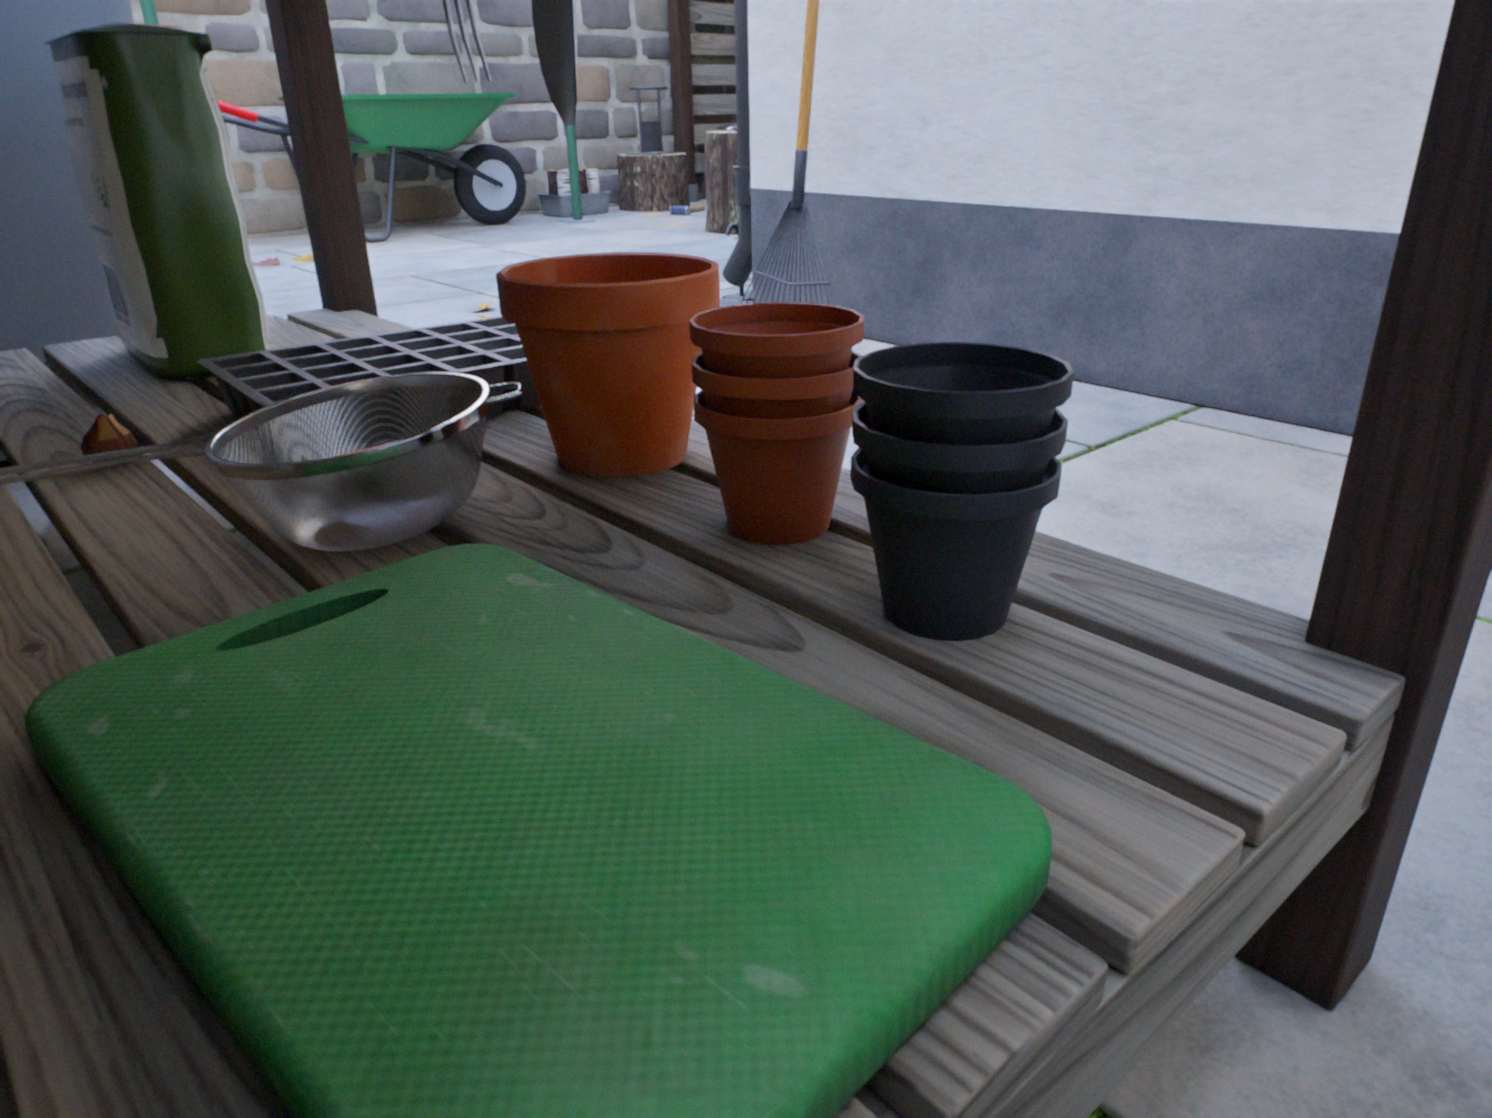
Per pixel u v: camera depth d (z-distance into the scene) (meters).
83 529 0.709
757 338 0.591
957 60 1.910
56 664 0.536
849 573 0.623
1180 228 1.686
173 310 1.063
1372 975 0.611
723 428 0.623
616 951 0.311
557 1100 0.265
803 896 0.331
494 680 0.459
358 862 0.349
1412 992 0.599
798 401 0.612
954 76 1.924
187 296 1.066
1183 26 1.594
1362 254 1.497
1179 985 0.401
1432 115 0.431
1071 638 0.544
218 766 0.402
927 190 2.044
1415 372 0.463
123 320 1.170
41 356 1.486
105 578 0.634
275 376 0.907
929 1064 0.305
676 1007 0.291
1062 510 1.309
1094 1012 0.347
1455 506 0.466
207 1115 0.293
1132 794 0.422
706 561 0.659
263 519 0.659
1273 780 0.429
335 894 0.335
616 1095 0.266
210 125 1.041
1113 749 0.458
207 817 0.373
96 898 0.375
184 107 1.021
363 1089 0.268
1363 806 0.525
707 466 0.812
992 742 0.457
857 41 2.069
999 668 0.517
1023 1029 0.316
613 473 0.790
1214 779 0.430
